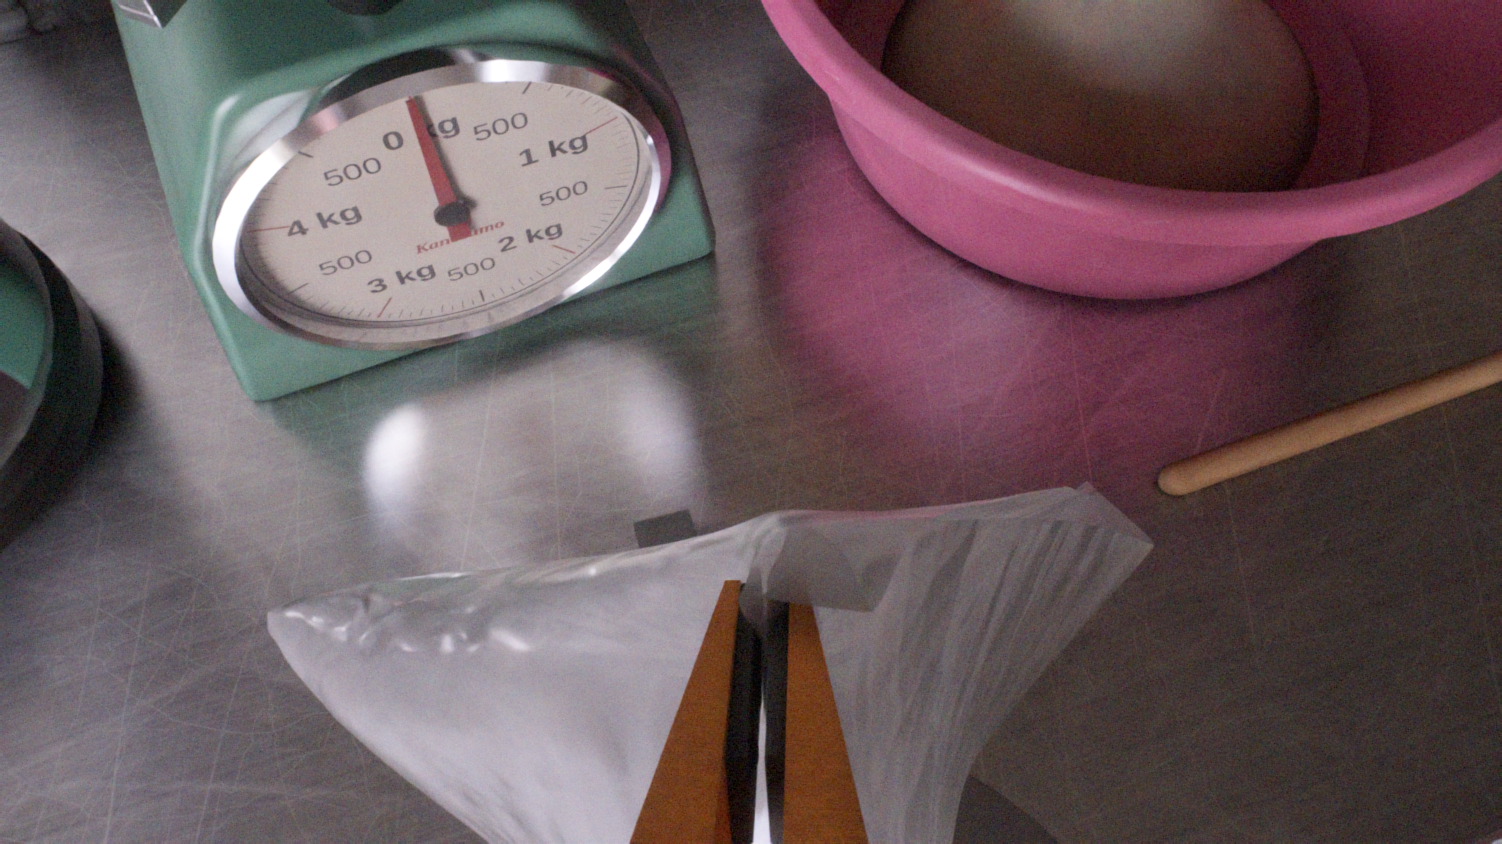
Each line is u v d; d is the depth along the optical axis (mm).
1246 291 515
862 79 418
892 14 574
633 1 586
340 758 433
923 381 497
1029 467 481
